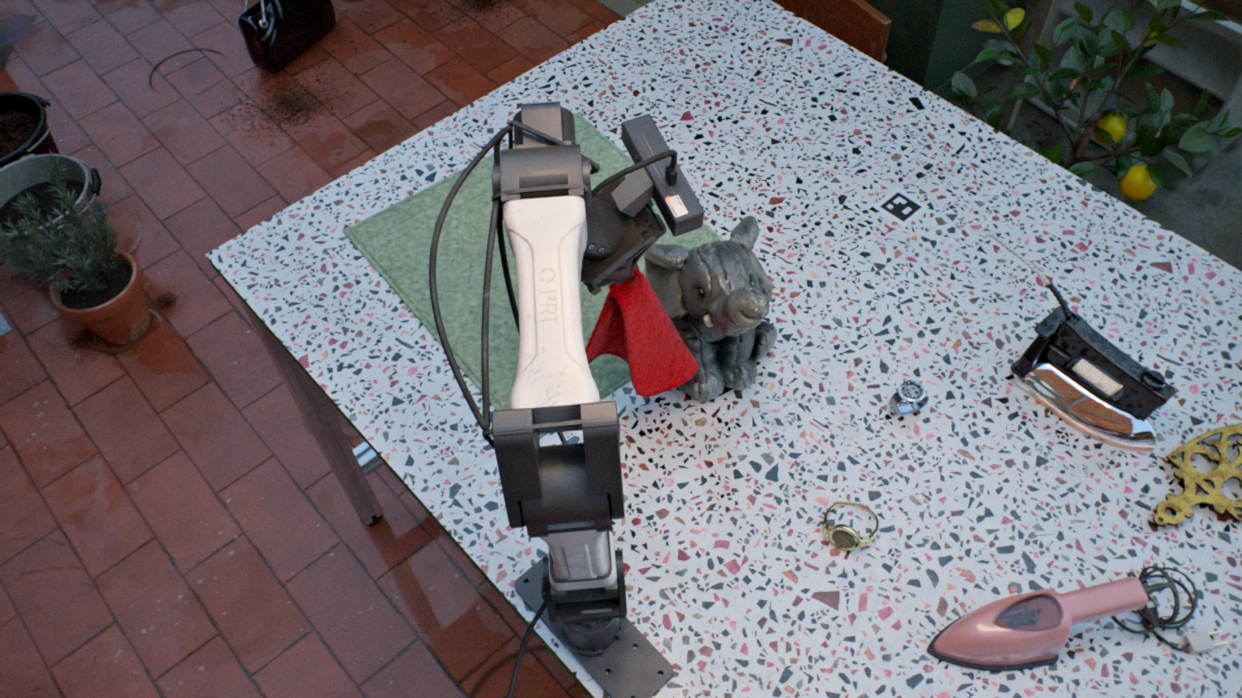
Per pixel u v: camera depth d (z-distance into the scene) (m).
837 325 1.333
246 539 2.086
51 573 2.048
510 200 0.778
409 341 1.333
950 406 1.251
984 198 1.472
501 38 3.116
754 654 1.065
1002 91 2.909
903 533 1.147
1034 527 1.148
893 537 1.144
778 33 1.725
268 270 1.416
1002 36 2.745
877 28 2.137
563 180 0.790
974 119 1.578
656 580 1.119
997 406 1.249
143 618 1.985
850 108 1.601
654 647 1.062
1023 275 1.379
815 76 1.652
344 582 2.023
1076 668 1.048
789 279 1.384
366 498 2.031
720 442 1.227
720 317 1.084
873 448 1.217
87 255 2.233
